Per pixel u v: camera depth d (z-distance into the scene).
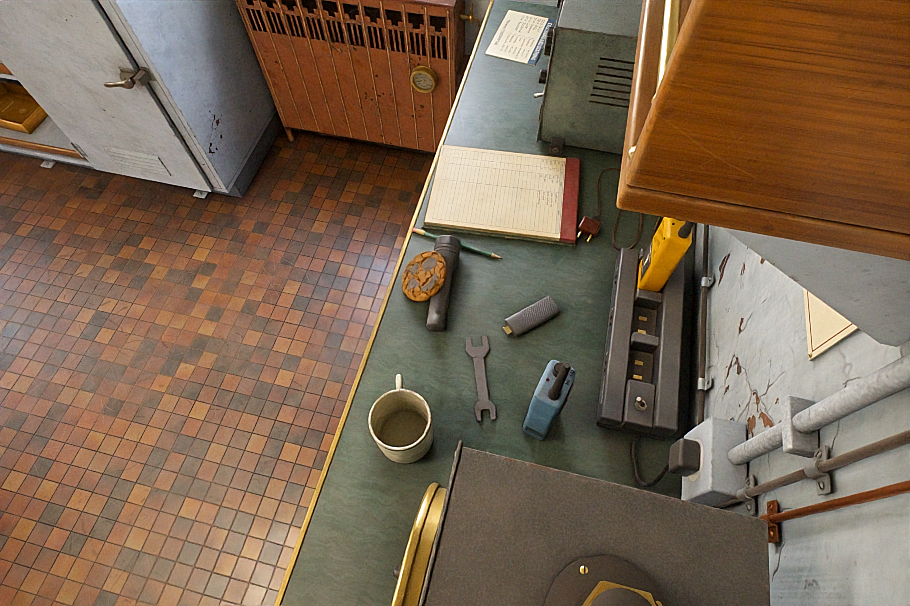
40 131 2.135
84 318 1.842
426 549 0.412
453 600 0.371
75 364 1.759
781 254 0.326
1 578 1.455
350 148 2.217
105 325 1.828
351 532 0.705
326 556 0.691
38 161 2.199
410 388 0.801
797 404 0.464
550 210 0.945
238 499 1.548
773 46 0.185
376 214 2.048
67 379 1.733
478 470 0.413
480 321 0.855
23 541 1.499
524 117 1.077
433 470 0.743
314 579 0.679
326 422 1.656
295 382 1.721
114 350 1.782
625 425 0.735
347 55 1.710
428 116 1.850
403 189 2.107
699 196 0.254
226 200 2.089
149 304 1.866
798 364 0.511
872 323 0.363
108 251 1.977
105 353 1.777
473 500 0.403
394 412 0.772
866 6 0.168
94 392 1.711
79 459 1.608
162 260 1.955
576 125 0.977
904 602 0.330
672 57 0.201
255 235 2.006
